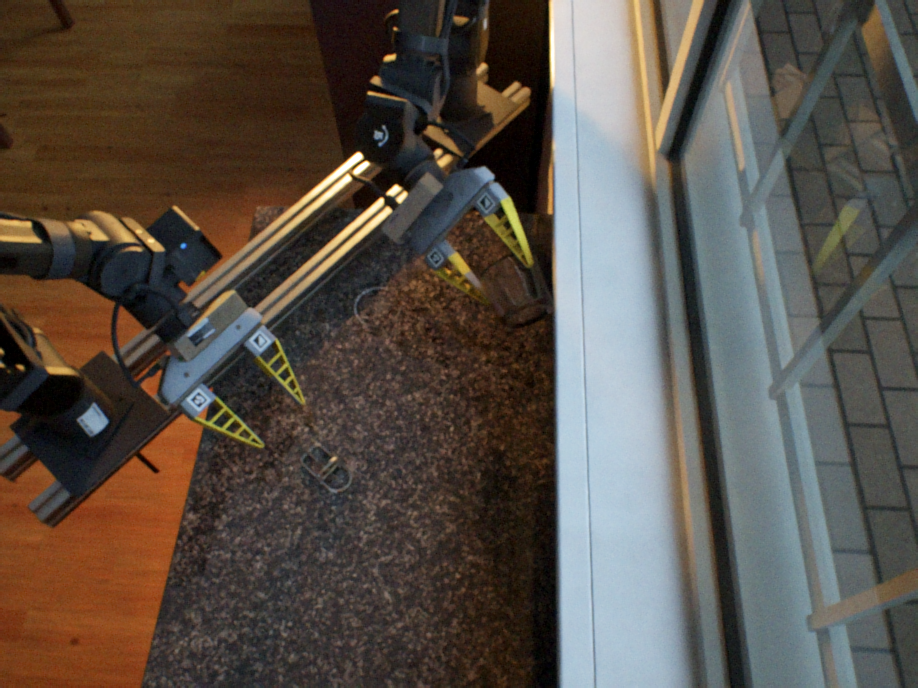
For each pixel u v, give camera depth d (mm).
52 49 2485
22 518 1689
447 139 1091
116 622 1571
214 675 774
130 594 1598
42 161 2234
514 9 1292
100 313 1958
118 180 2187
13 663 1537
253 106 2324
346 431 906
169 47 2473
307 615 801
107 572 1623
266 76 2390
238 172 2189
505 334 967
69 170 2213
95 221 728
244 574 825
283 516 856
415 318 983
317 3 1305
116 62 2444
